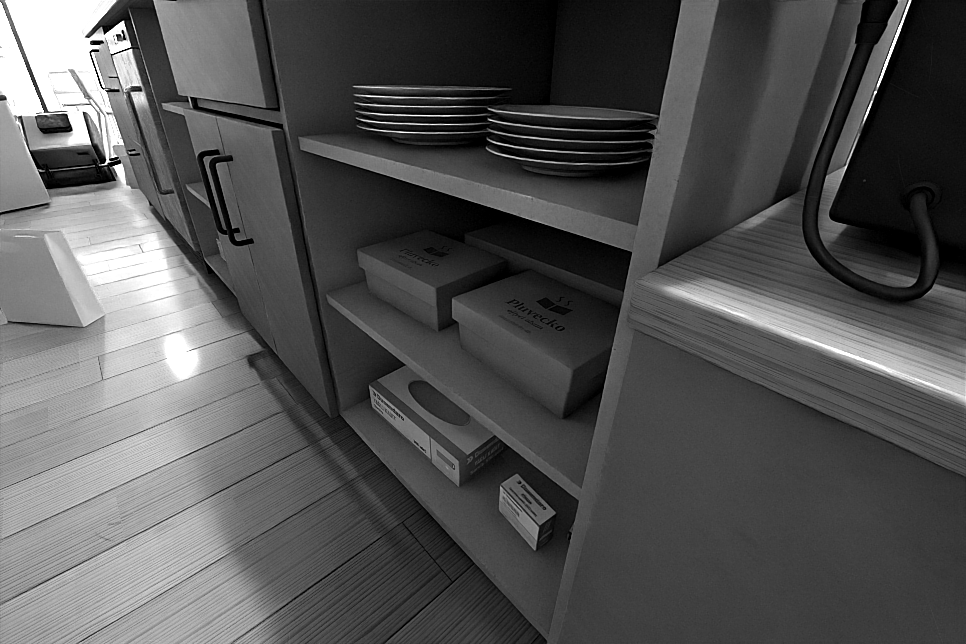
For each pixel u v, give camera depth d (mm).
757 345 183
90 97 3189
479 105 514
